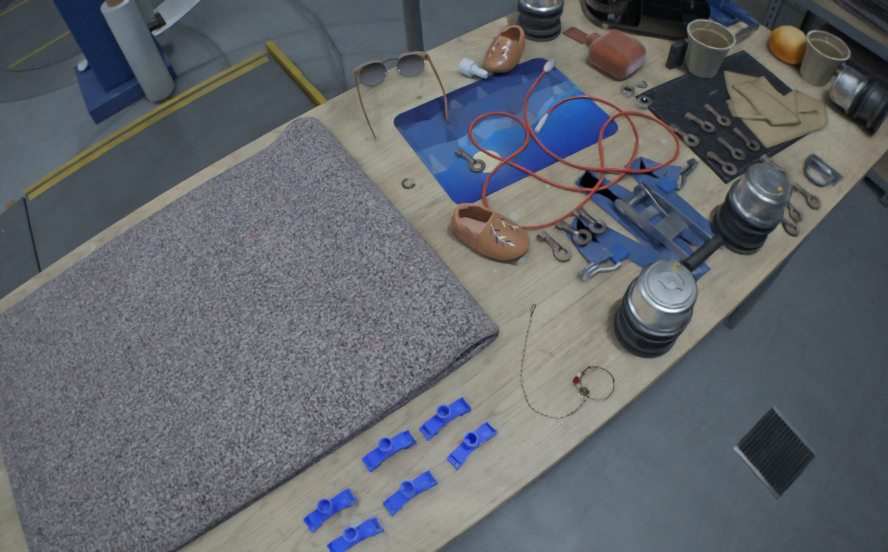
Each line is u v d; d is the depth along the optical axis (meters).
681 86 0.990
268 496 0.672
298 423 0.698
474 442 0.683
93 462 0.683
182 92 2.444
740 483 1.423
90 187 2.126
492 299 0.794
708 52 0.937
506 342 0.759
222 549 0.639
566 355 0.743
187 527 0.639
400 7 2.640
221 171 0.958
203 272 0.828
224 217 0.879
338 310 0.779
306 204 0.878
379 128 0.980
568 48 1.065
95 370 0.755
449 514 0.649
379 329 0.759
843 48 0.937
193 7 2.838
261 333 0.769
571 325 0.764
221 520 0.648
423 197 0.894
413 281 0.770
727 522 1.373
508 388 0.726
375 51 2.466
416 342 0.740
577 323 0.765
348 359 0.739
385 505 0.652
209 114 2.275
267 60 2.430
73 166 2.204
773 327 1.655
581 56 1.050
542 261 0.819
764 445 1.466
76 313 0.808
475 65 1.018
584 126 0.949
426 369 0.728
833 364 1.568
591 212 0.858
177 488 0.660
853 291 1.691
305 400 0.713
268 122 2.213
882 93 0.865
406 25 1.422
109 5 1.960
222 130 2.215
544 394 0.718
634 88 0.996
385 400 0.713
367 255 0.811
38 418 0.719
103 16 2.112
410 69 1.035
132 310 0.803
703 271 0.754
